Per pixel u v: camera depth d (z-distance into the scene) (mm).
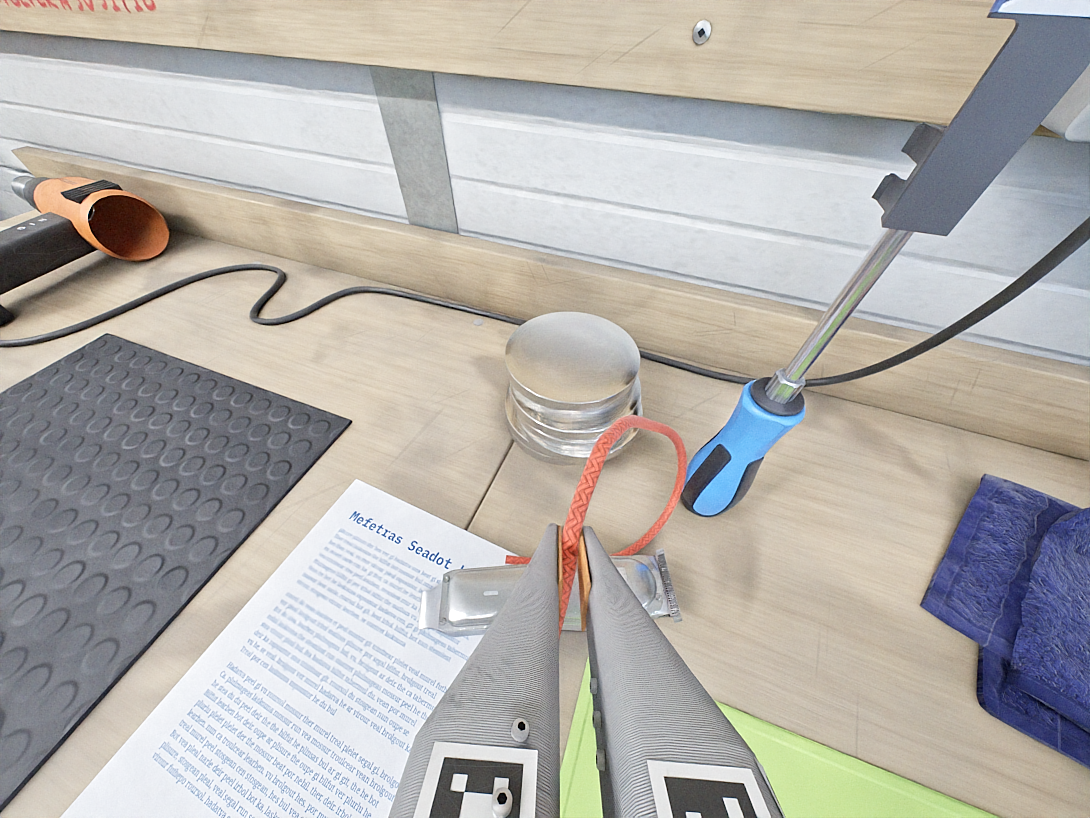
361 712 198
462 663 212
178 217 507
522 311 407
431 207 383
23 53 432
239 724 194
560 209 339
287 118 371
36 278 414
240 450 296
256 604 230
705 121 259
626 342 285
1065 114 165
